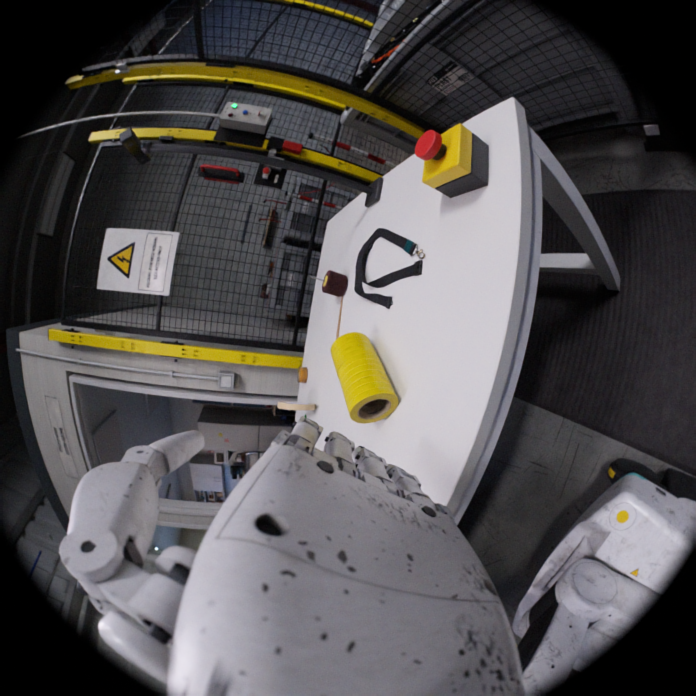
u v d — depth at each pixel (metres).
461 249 0.272
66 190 2.015
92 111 1.503
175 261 3.671
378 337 0.441
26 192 1.028
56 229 2.151
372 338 0.461
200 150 0.338
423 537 0.052
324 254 0.849
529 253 0.224
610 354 0.533
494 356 0.222
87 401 1.414
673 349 0.318
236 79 0.737
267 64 0.478
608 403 0.520
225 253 4.019
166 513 1.160
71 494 0.817
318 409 0.719
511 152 0.189
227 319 2.855
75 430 0.836
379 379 0.351
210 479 4.395
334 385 0.617
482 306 0.241
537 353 0.808
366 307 0.498
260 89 0.827
